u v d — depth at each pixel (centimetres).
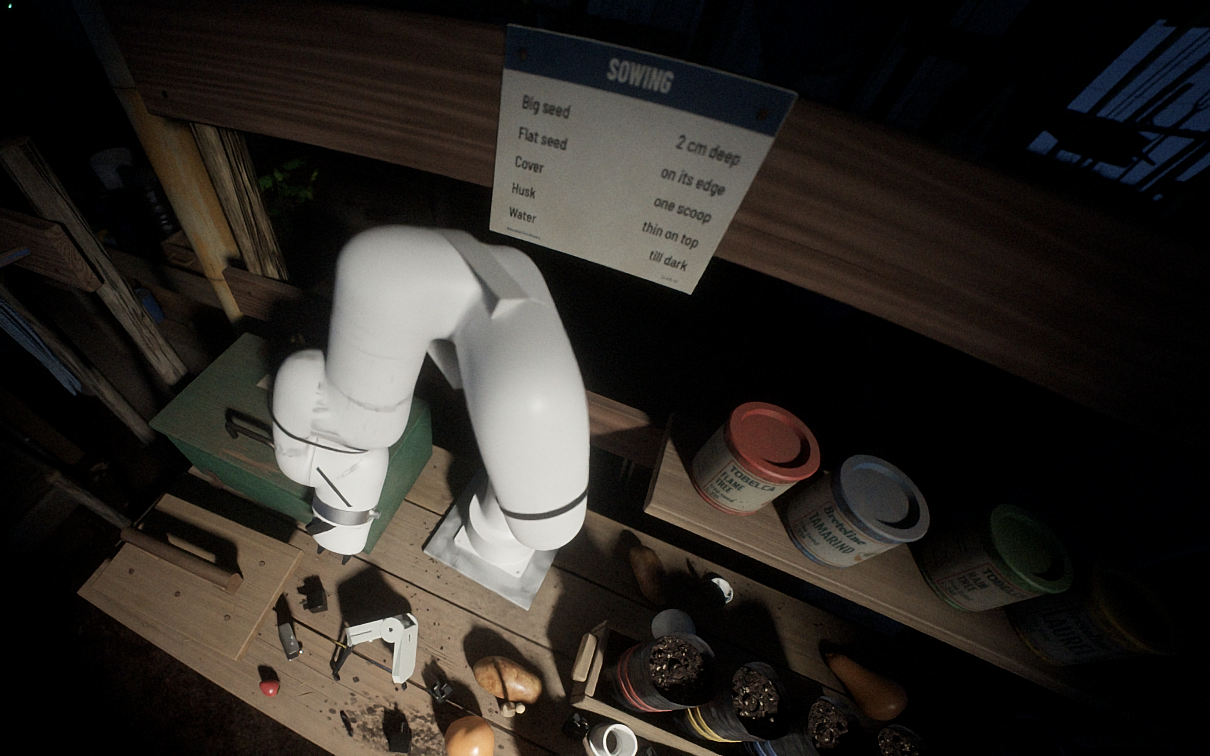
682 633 46.4
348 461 42.9
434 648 62.3
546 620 65.0
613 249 36.2
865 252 28.0
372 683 59.6
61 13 289.8
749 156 26.8
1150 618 31.3
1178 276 20.6
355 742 55.8
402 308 26.4
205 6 32.5
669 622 61.5
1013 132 153.7
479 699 59.2
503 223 38.6
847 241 28.1
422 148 36.2
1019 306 25.6
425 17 28.3
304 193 116.7
